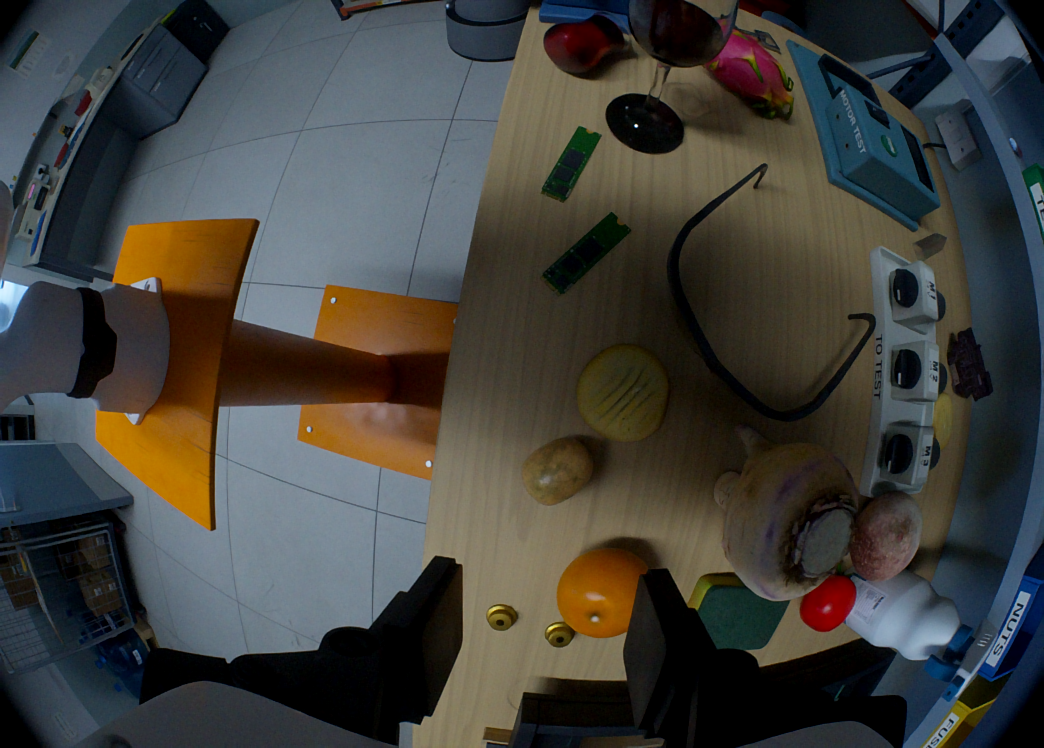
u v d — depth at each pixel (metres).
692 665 0.058
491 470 0.311
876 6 0.245
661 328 0.309
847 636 0.271
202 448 0.337
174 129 1.427
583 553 0.302
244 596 1.227
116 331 0.263
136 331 0.296
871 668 0.197
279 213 1.304
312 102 1.338
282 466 1.245
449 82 1.297
